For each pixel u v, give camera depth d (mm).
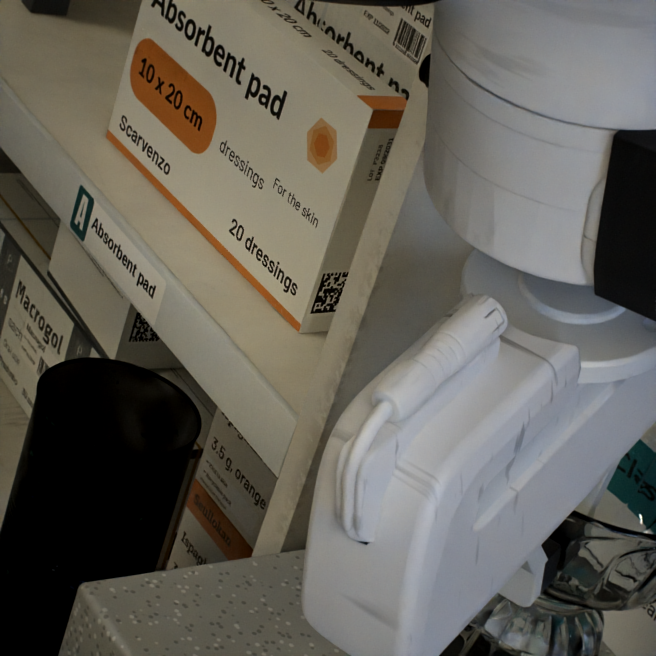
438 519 448
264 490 1176
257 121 922
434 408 452
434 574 459
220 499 1217
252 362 871
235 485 1202
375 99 865
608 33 407
